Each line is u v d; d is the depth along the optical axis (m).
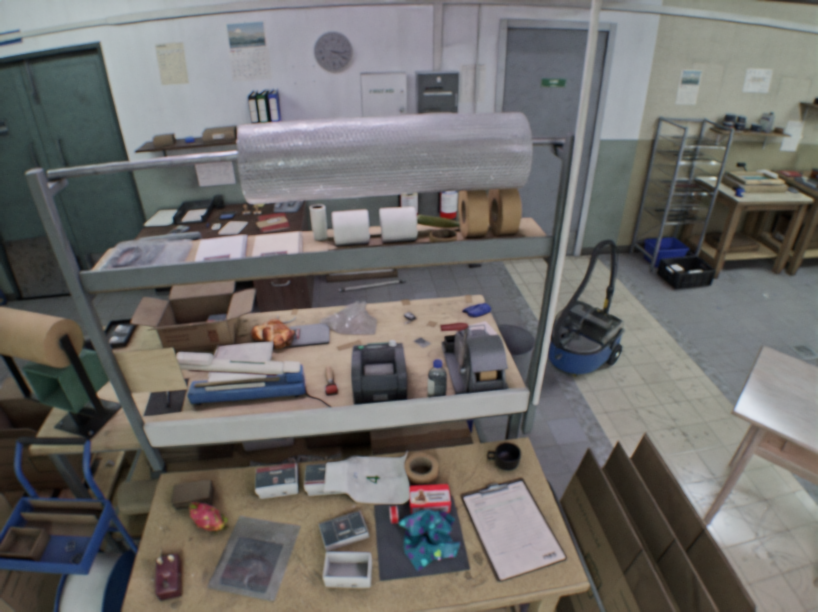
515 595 1.296
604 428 2.864
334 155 1.255
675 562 1.459
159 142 3.420
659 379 3.220
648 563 1.413
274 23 3.297
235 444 2.449
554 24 3.540
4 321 1.398
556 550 1.400
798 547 2.129
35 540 1.376
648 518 1.615
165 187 3.821
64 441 1.432
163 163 1.216
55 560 1.331
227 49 3.342
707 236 4.761
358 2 3.268
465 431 2.158
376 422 1.707
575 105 3.928
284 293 3.771
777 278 4.382
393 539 1.446
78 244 4.055
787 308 3.939
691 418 2.907
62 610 1.457
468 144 1.297
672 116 4.078
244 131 3.683
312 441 2.405
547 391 3.146
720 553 1.418
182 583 1.309
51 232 1.169
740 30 3.711
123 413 1.774
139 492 2.019
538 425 2.898
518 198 1.448
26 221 3.859
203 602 1.266
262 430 1.655
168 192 3.847
